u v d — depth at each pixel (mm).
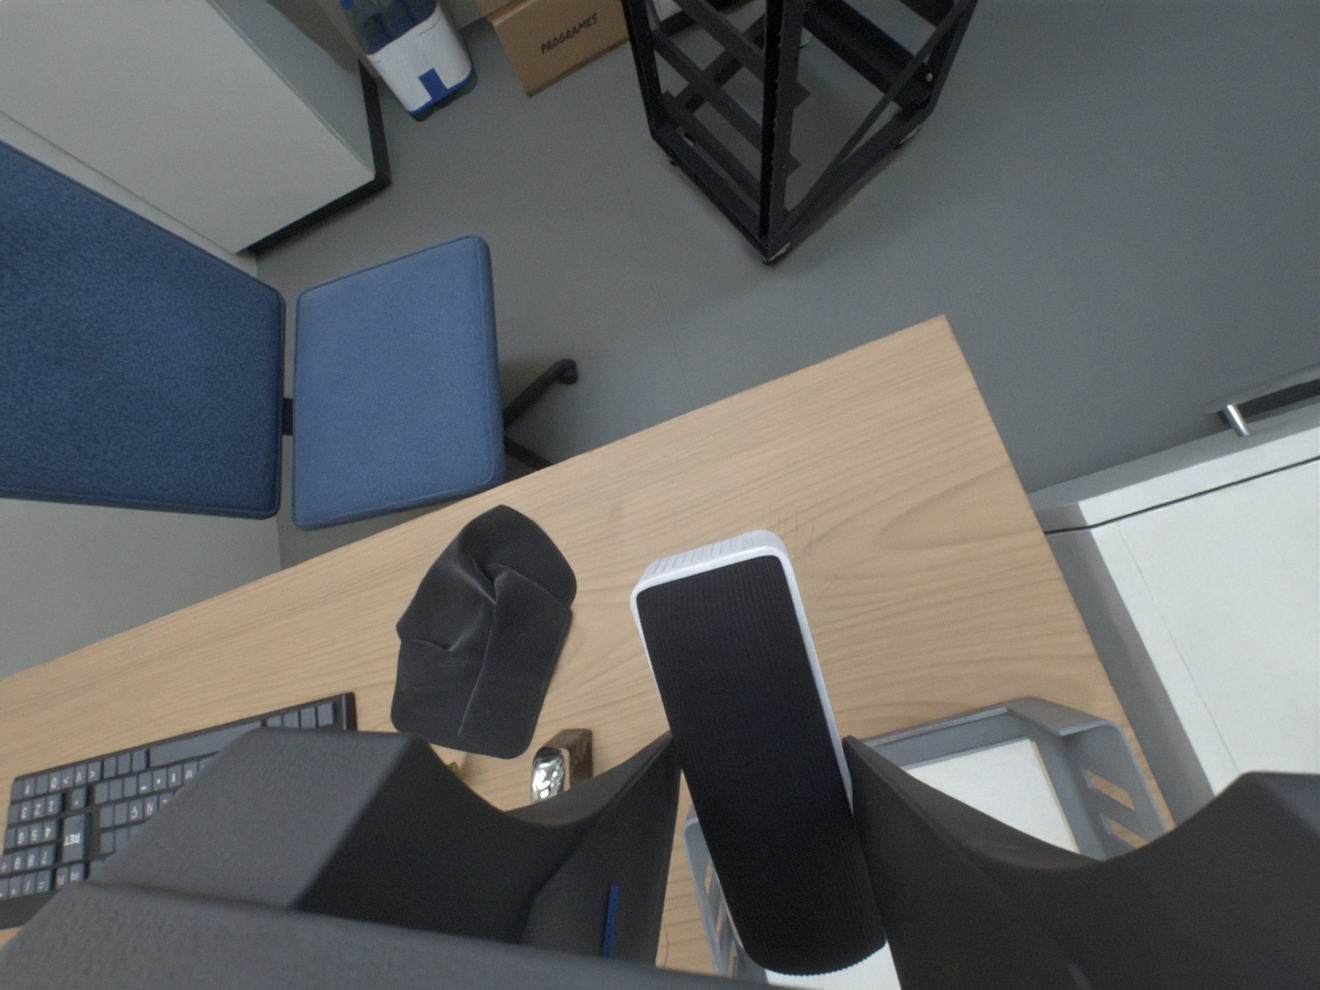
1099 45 1074
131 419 617
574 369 1209
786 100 722
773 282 1157
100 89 1047
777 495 353
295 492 813
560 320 1277
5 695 499
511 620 365
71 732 470
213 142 1203
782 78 682
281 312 858
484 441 741
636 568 368
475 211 1405
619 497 381
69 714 475
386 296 814
